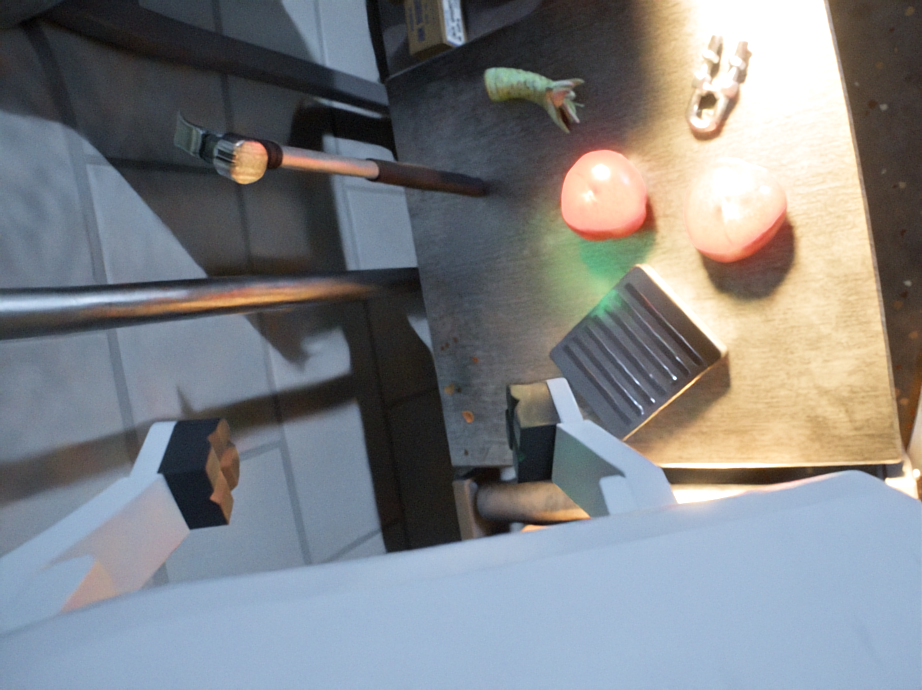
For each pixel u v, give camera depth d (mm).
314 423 891
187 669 68
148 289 462
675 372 532
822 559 87
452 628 75
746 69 504
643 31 543
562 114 591
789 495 99
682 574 84
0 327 381
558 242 608
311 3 996
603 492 106
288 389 859
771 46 492
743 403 535
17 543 568
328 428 913
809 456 512
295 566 822
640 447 588
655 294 533
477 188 625
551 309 620
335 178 997
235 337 793
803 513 95
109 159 670
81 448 606
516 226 630
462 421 693
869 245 474
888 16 951
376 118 1111
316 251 939
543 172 608
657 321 534
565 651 74
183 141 383
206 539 712
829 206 485
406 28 1064
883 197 990
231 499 119
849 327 487
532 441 124
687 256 545
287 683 67
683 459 568
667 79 537
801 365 508
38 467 579
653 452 582
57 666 69
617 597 81
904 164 968
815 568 86
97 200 650
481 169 644
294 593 77
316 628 73
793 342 509
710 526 92
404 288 745
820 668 73
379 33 1151
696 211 486
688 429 562
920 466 990
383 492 995
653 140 549
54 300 401
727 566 86
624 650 74
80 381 613
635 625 77
